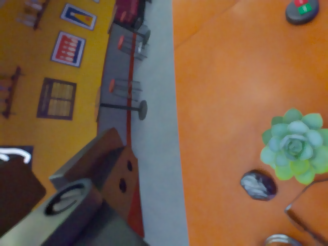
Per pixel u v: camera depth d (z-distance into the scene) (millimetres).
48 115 2162
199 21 506
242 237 302
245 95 348
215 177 387
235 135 358
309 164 172
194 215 426
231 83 381
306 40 249
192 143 467
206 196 401
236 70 373
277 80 293
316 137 160
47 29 2293
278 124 201
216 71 423
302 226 218
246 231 298
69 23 2678
